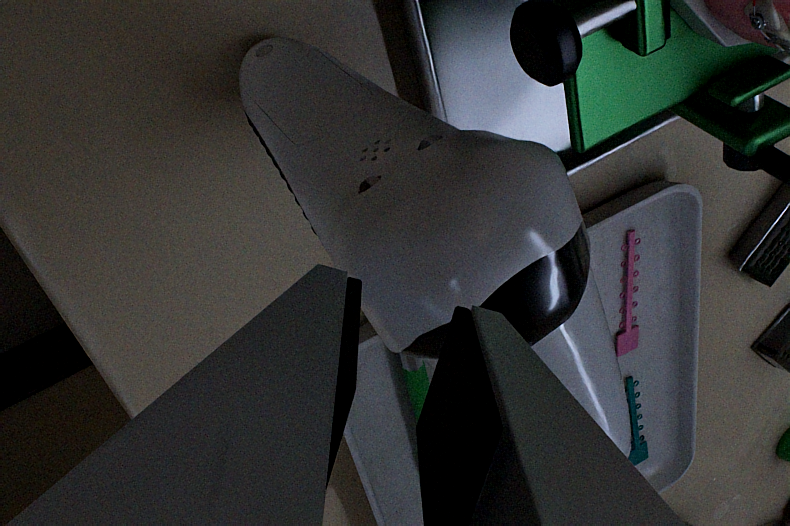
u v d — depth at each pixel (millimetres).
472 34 293
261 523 56
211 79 265
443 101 302
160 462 59
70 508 52
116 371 306
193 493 57
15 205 259
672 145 368
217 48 261
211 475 60
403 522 419
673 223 386
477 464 84
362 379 356
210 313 310
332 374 81
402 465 396
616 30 255
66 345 1294
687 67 275
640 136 337
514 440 79
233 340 82
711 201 399
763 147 283
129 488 56
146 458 59
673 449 486
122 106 257
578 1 244
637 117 277
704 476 533
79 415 1195
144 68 254
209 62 262
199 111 269
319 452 67
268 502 58
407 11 272
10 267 1250
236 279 307
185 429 64
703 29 257
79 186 264
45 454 1158
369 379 358
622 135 338
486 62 302
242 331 84
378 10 277
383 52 286
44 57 241
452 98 303
